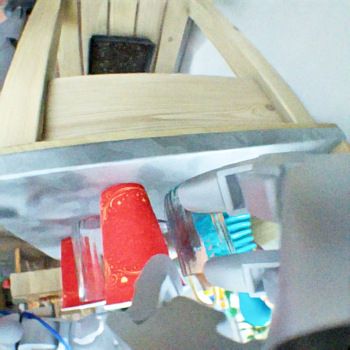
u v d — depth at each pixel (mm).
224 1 558
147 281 83
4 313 274
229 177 114
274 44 432
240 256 128
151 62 678
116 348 284
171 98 295
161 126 265
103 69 662
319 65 340
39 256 3628
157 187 245
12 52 396
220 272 128
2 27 440
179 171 225
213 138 216
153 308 65
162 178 228
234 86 346
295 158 80
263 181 82
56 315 4929
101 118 252
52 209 223
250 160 110
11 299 6975
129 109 268
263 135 237
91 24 546
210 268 134
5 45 397
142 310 66
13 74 240
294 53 388
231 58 434
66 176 175
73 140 184
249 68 388
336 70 310
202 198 119
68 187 192
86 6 494
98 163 176
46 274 2733
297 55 382
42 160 165
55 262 4427
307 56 360
